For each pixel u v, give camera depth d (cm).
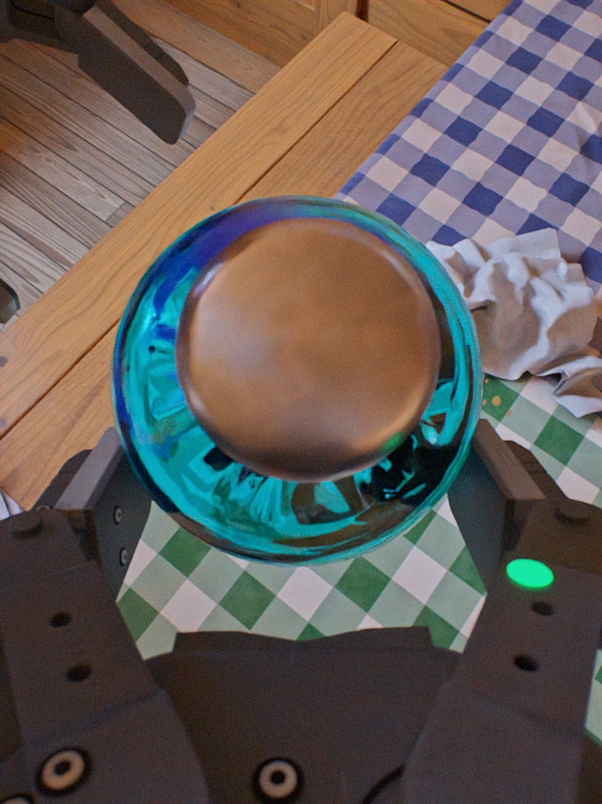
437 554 61.7
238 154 116.5
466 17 120.7
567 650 6.4
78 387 100.3
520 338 68.5
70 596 7.3
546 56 84.9
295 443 7.1
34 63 186.8
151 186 169.9
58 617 7.1
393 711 6.5
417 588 60.6
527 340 68.2
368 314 7.2
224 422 7.1
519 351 68.7
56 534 9.5
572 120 80.8
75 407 99.0
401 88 121.7
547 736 5.2
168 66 18.9
